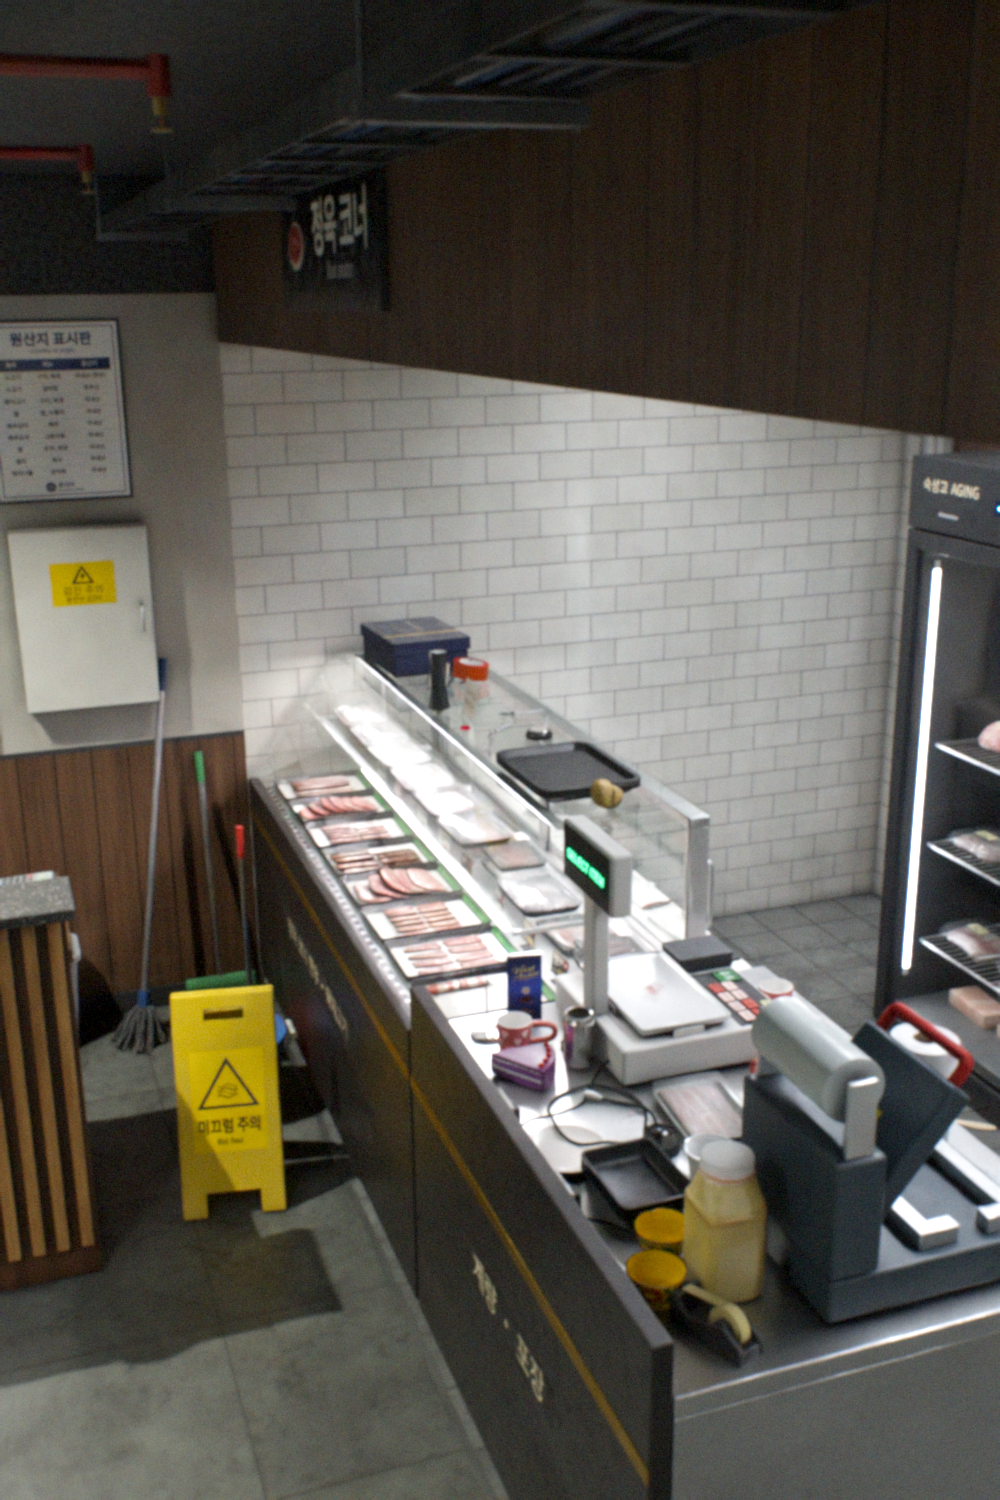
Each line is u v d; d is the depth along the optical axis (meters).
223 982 5.130
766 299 1.519
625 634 5.472
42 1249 3.736
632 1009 3.126
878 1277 2.318
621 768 3.652
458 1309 3.172
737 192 1.551
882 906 4.856
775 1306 2.376
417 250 2.624
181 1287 3.766
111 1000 5.204
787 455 5.486
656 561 5.431
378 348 2.937
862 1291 2.315
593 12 1.161
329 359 4.840
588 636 5.425
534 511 5.221
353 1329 3.603
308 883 4.276
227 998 4.040
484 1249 2.926
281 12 2.000
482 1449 3.221
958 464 4.232
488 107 1.559
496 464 5.127
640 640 5.499
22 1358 3.521
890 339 1.325
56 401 4.599
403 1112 3.458
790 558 5.612
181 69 2.475
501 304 2.253
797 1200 2.361
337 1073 4.174
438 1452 3.214
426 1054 3.194
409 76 1.432
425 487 5.066
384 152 2.167
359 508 5.011
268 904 5.009
